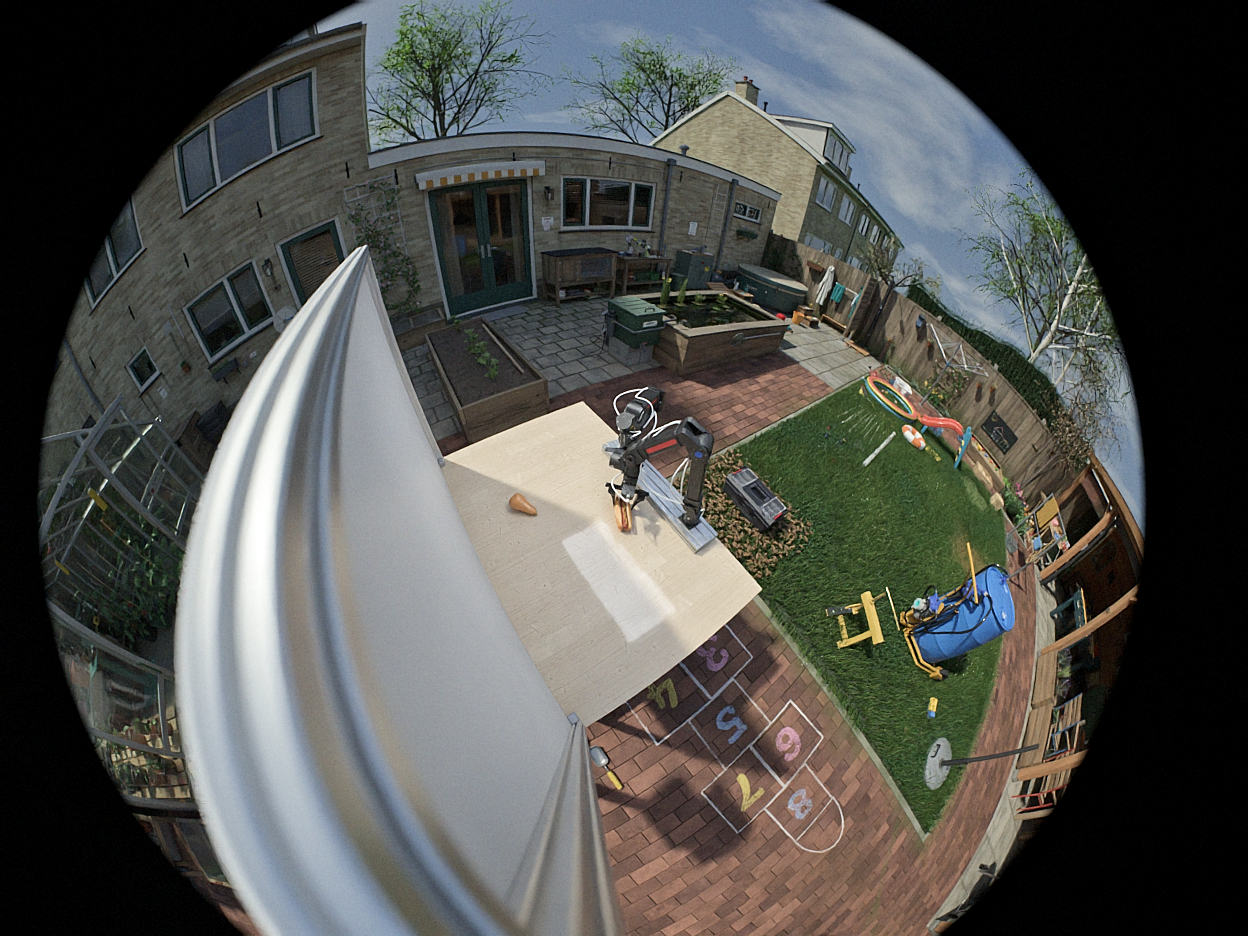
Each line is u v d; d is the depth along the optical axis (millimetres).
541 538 1164
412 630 154
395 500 262
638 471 1114
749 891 720
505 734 196
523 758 193
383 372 511
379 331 669
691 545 1146
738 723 1423
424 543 308
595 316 4500
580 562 1112
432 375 3391
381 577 149
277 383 76
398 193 2344
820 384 3771
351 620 53
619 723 1461
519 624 969
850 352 4999
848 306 5229
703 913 664
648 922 659
